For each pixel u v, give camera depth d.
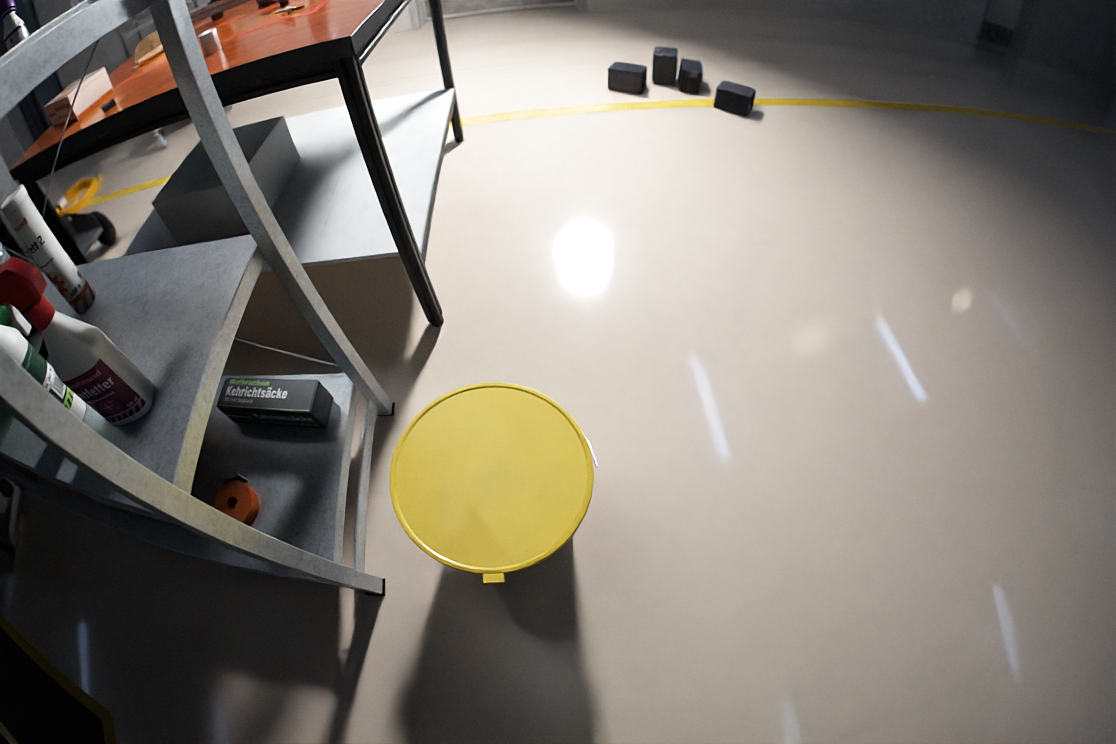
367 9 0.693
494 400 0.674
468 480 0.582
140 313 0.452
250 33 0.721
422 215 1.032
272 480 0.654
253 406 0.689
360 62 0.650
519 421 0.650
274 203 1.086
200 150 1.049
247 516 0.576
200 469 0.642
